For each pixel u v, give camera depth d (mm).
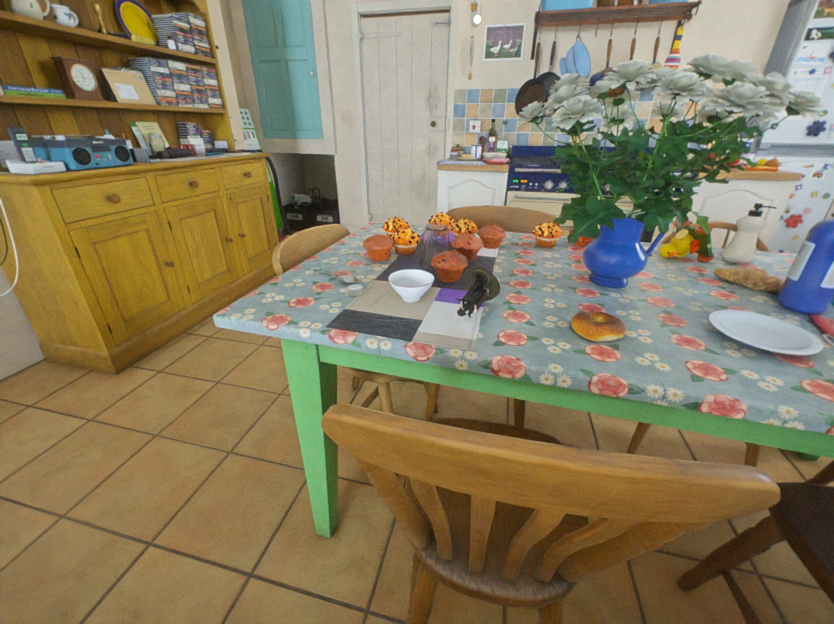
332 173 4578
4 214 1469
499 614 921
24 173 1443
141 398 1645
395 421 357
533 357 637
